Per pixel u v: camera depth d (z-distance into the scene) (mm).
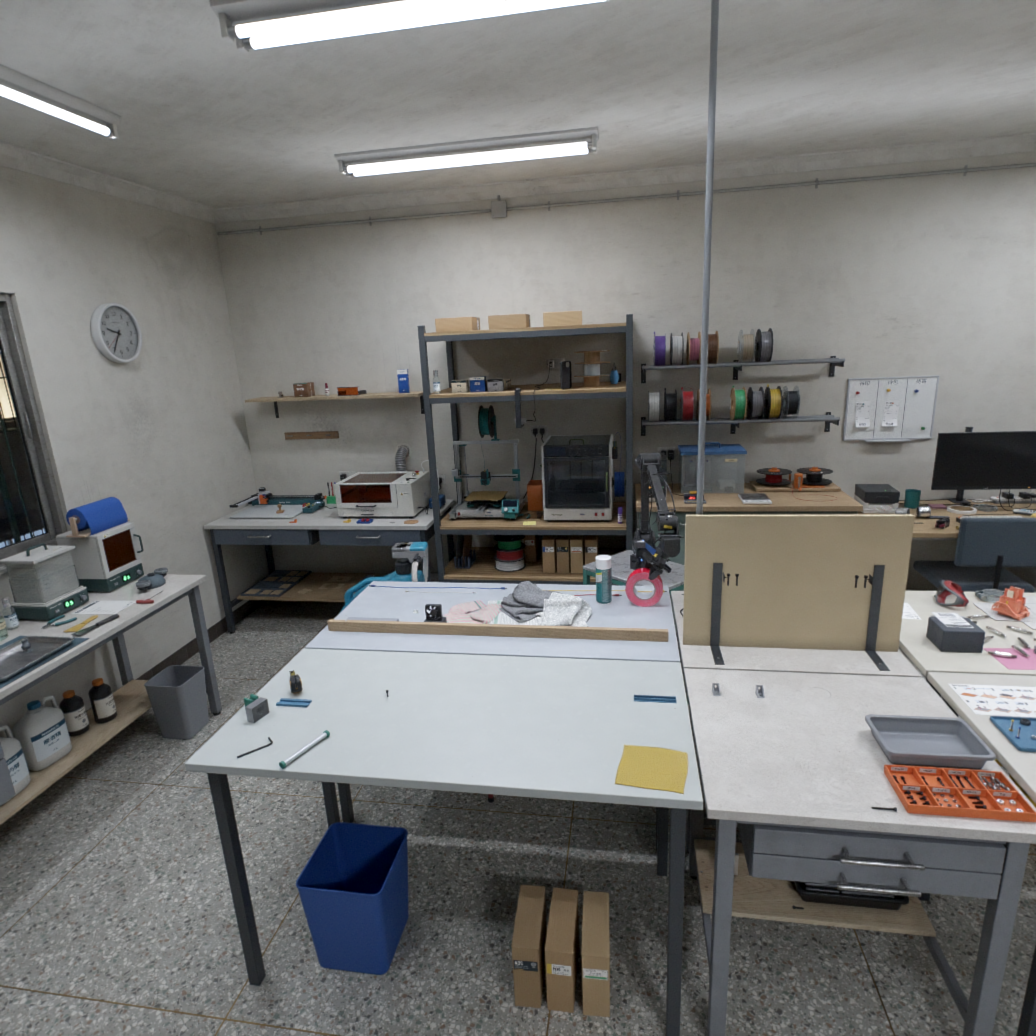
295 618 4507
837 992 1803
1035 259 3526
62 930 2120
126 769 2937
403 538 3900
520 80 2336
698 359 3804
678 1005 1659
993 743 1597
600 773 1557
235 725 1833
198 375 4068
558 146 2961
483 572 4005
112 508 3072
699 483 2083
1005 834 1349
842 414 3902
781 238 3703
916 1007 1754
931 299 3660
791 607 2121
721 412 4015
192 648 4012
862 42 2159
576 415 4170
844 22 2010
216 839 2486
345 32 1768
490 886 2210
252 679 3693
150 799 2729
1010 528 3214
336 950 1908
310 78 2231
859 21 2008
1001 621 2235
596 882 2206
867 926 1810
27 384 2935
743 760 1610
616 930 2024
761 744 1669
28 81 2113
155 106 2413
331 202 4022
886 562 2031
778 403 3741
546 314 3484
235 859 1782
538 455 4283
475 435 4318
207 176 3389
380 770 1608
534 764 1602
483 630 2308
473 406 4267
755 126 2999
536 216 3888
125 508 3477
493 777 1562
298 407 4474
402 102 2492
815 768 1568
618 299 3938
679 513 3639
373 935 1860
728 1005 1783
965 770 1505
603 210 3818
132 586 3085
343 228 4097
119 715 3065
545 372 4129
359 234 4090
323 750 1699
